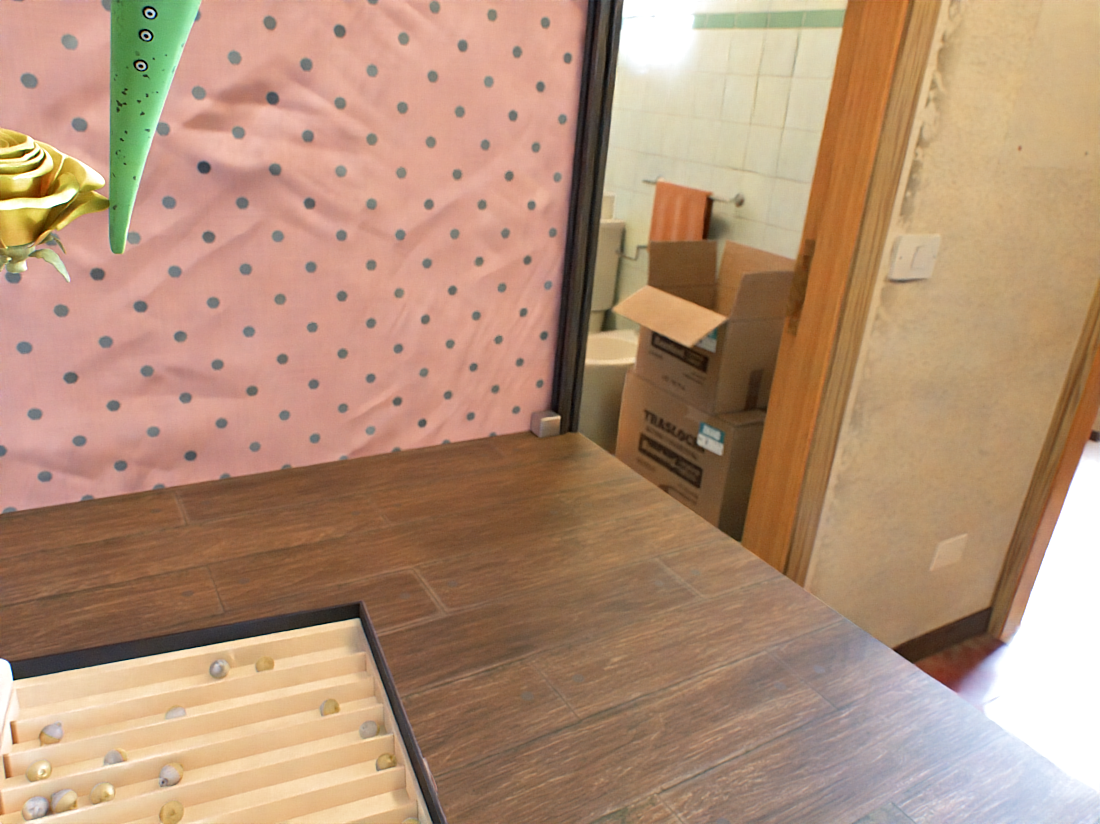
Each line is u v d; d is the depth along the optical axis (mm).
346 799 452
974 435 1842
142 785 452
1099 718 1940
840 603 1804
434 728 575
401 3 810
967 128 1444
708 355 2383
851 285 1416
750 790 548
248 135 779
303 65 783
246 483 882
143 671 519
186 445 854
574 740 576
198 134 757
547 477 961
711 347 2366
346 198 850
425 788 438
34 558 721
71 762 461
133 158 244
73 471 805
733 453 2394
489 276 972
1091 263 1836
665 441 2628
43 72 680
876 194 1365
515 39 884
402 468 949
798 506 1579
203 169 770
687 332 2318
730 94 2801
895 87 1298
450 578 749
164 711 503
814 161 2534
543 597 734
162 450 843
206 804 444
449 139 886
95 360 780
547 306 1032
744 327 2339
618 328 3530
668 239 3054
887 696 650
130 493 841
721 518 2474
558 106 940
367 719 505
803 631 721
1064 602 2410
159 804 435
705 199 2849
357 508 853
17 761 449
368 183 856
